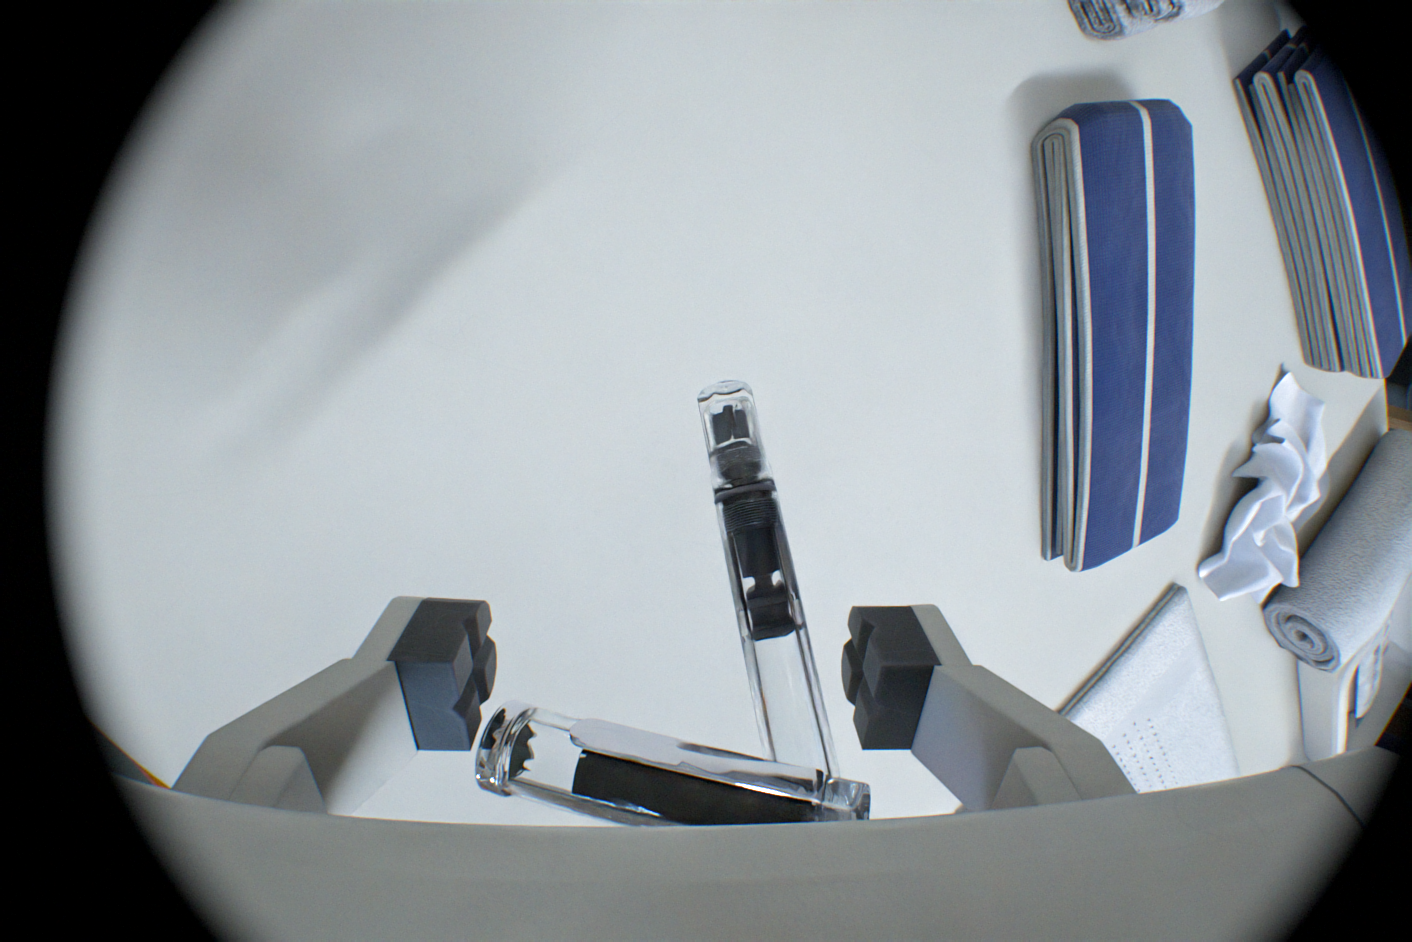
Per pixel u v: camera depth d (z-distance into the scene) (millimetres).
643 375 192
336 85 141
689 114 175
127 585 153
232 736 64
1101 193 206
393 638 85
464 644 87
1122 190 208
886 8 185
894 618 100
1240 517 315
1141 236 218
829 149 192
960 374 235
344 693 74
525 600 199
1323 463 364
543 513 193
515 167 163
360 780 79
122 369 139
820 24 179
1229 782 62
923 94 198
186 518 155
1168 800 59
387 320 162
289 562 169
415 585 185
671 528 210
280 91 136
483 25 149
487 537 189
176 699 166
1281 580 322
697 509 212
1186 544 325
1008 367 243
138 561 153
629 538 206
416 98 149
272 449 160
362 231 154
